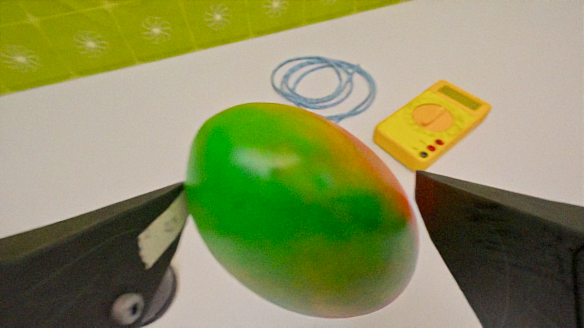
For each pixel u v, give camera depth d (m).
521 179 0.343
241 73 0.484
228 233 0.078
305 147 0.076
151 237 0.082
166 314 0.283
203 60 0.509
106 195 0.364
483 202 0.069
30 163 0.400
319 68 0.474
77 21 0.442
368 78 0.451
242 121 0.079
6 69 0.460
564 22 0.509
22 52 0.450
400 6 0.570
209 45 0.525
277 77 0.473
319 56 0.481
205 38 0.514
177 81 0.481
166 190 0.092
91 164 0.393
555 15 0.522
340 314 0.095
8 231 0.344
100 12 0.442
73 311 0.060
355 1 0.547
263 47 0.521
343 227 0.076
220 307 0.284
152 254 0.082
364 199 0.081
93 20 0.446
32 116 0.453
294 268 0.079
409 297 0.279
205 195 0.079
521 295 0.061
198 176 0.081
